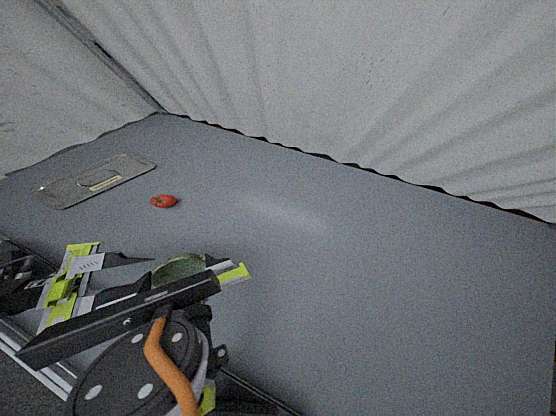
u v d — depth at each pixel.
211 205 0.440
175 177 0.487
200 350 0.116
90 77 0.460
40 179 0.477
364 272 0.358
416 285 0.346
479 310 0.325
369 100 0.297
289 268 0.361
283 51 0.264
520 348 0.296
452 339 0.301
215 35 0.279
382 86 0.264
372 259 0.373
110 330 0.123
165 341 0.111
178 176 0.489
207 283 0.154
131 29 0.340
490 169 0.345
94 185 0.466
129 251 0.375
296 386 0.268
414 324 0.312
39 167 0.501
